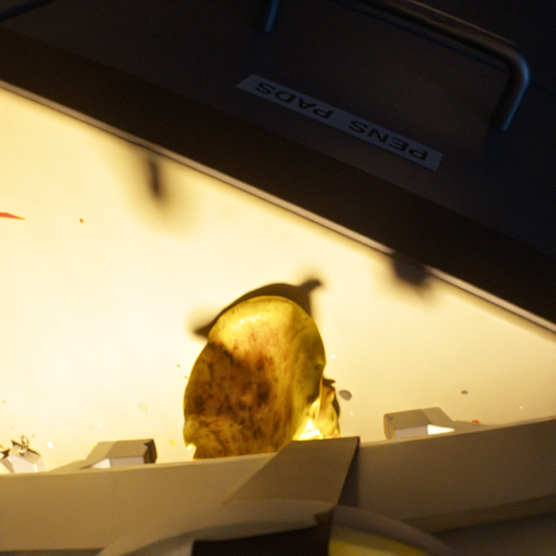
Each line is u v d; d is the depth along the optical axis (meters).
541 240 0.257
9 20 0.285
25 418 0.323
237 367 0.230
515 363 0.205
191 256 0.227
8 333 0.289
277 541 0.063
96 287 0.252
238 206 0.209
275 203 0.206
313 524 0.065
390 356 0.221
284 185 0.210
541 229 0.264
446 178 0.273
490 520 0.093
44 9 0.302
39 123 0.219
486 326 0.202
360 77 0.328
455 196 0.264
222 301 0.233
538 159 0.314
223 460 0.124
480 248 0.214
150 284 0.241
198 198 0.213
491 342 0.204
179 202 0.216
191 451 0.286
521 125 0.341
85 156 0.220
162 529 0.067
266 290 0.224
